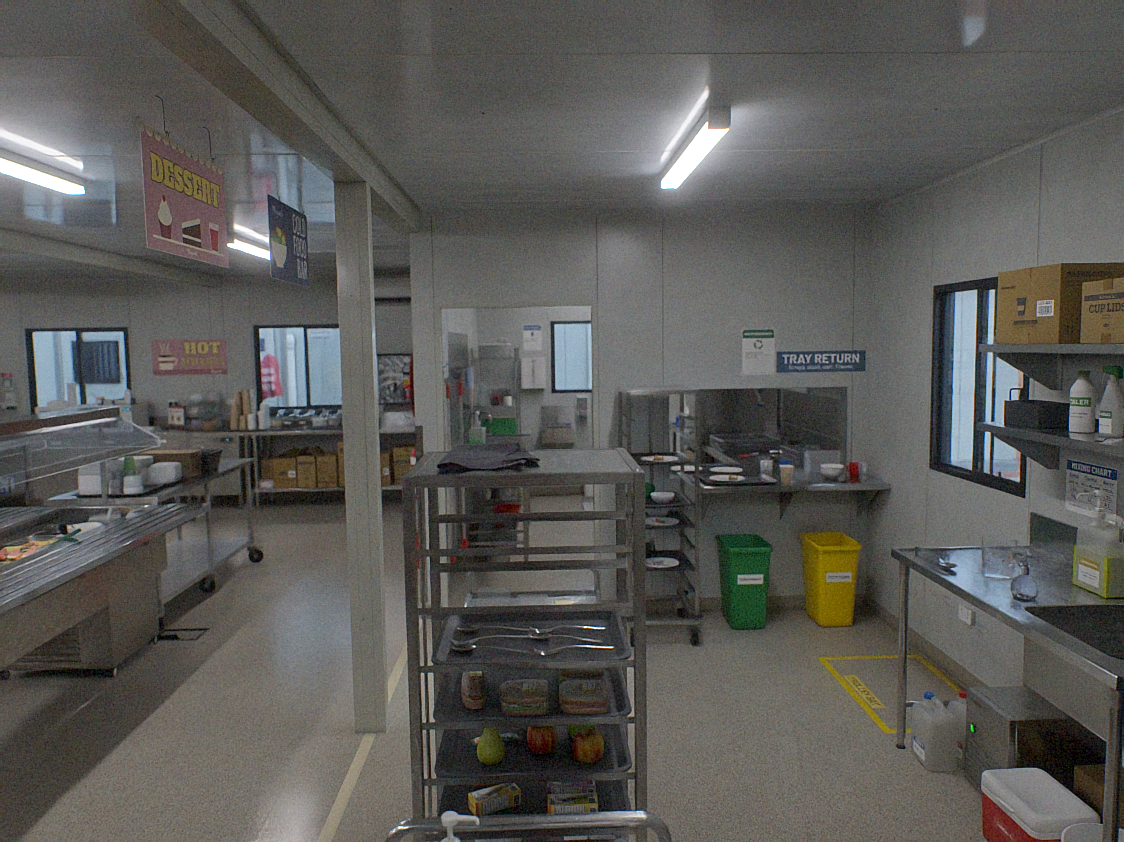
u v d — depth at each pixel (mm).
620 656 1829
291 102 2530
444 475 1741
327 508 9349
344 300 3690
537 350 9845
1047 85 2846
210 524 6102
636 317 5363
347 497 3768
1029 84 2832
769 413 7448
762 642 4966
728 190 4716
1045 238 3541
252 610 5727
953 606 4389
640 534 1756
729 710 4055
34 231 5888
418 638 1766
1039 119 3287
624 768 1848
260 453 9766
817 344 5417
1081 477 3328
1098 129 3196
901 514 5000
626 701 1896
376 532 3787
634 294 5350
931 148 3758
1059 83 2826
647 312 5363
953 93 2922
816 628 5194
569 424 9883
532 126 3275
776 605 5560
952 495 4378
